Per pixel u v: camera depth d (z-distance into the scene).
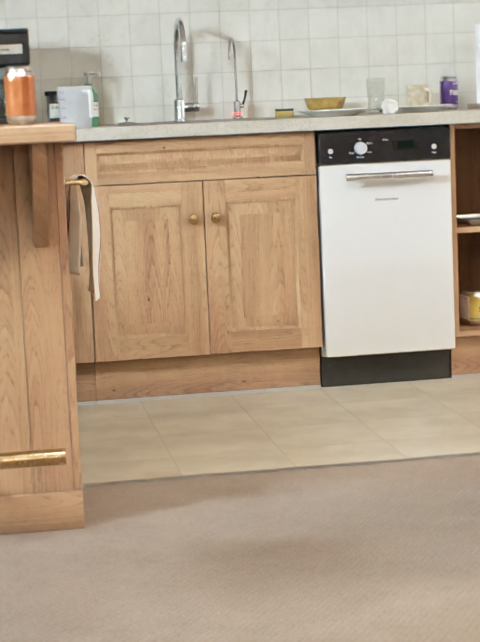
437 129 5.296
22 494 3.716
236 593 3.185
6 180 3.622
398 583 3.203
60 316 3.679
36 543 3.623
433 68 5.869
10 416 3.689
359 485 4.032
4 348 3.668
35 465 3.567
